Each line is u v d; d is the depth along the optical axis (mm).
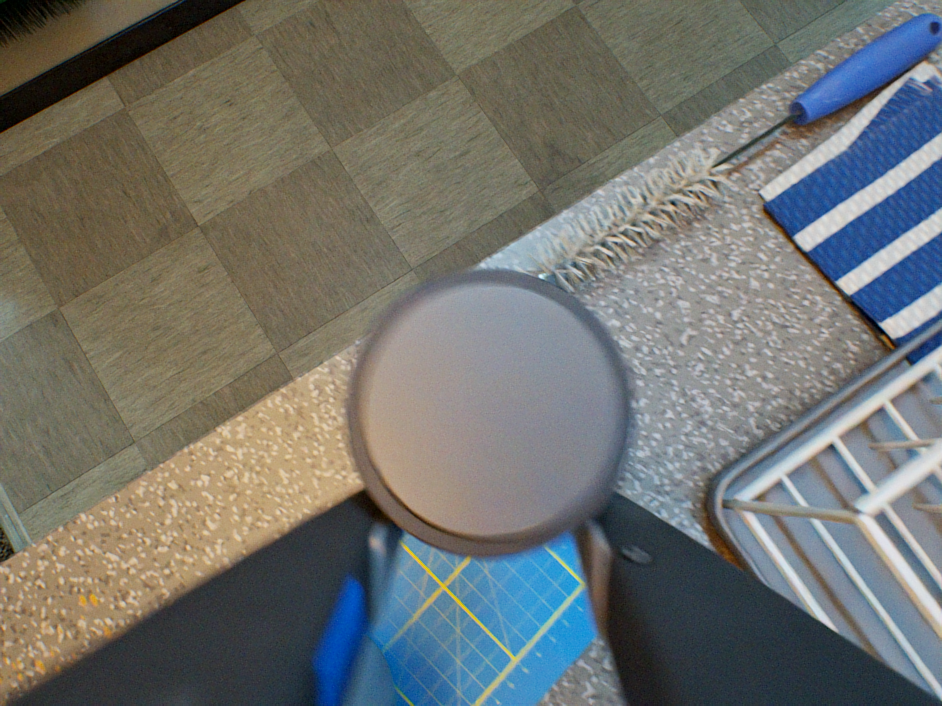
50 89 1336
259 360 1281
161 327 1289
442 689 330
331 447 354
